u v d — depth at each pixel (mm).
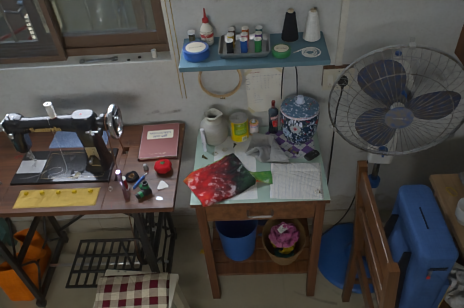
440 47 1587
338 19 1515
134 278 1632
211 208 1581
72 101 1774
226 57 1442
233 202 1538
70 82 1709
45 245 2215
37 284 2112
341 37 1550
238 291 2069
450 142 1913
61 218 2318
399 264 1307
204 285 2104
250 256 2020
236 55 1433
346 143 1923
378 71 1367
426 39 1566
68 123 1495
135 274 1654
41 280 2185
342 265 2085
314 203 1531
